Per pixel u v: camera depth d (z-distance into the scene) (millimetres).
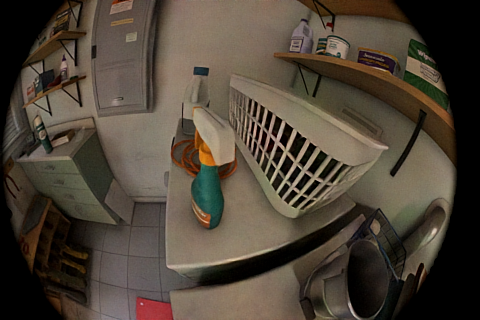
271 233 280
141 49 421
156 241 972
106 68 402
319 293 116
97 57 337
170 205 293
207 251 228
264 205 343
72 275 322
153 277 714
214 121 156
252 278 196
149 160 972
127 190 1101
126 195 1084
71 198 564
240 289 175
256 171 401
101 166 749
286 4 438
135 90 545
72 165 440
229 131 149
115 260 689
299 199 345
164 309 521
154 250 901
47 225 348
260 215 317
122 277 604
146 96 586
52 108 365
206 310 135
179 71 649
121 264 688
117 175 963
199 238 247
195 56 616
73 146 444
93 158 644
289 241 266
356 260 141
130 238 905
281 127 250
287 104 224
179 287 712
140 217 1102
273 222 304
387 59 139
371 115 359
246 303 153
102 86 450
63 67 215
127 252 794
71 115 503
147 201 1250
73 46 233
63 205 568
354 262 143
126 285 566
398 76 169
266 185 351
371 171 380
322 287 118
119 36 327
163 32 468
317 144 175
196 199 227
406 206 187
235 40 597
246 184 394
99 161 723
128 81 501
